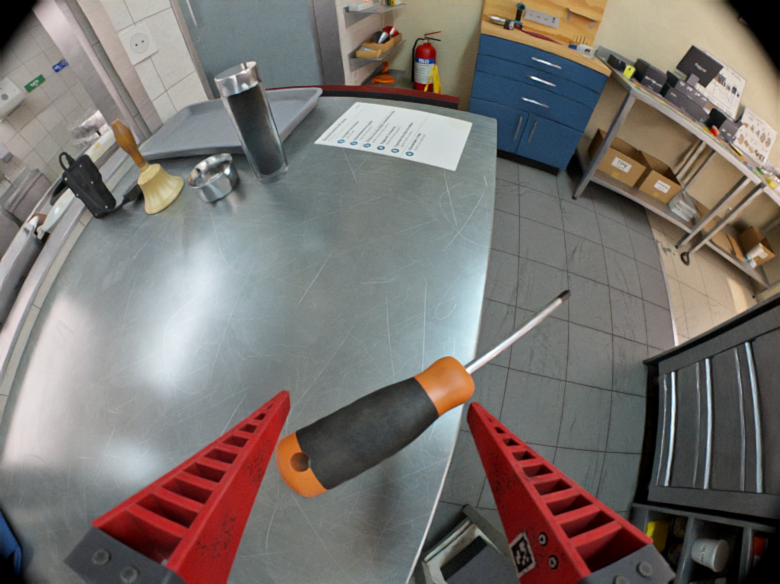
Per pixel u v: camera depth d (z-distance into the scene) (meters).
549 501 0.061
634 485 0.797
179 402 0.215
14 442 0.158
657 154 1.343
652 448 0.859
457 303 0.252
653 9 0.532
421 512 0.177
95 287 0.279
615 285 1.262
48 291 0.286
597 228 1.440
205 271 0.278
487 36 0.959
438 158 0.342
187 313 0.256
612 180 1.338
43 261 0.281
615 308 1.202
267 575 0.148
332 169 0.339
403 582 0.149
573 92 1.041
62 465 0.164
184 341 0.242
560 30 0.963
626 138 1.408
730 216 0.872
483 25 0.947
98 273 0.290
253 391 0.222
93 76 0.236
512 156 1.663
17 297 0.249
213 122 0.438
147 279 0.278
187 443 0.199
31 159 0.876
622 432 0.927
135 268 0.288
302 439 0.110
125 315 0.257
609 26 0.783
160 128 0.425
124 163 0.400
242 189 0.333
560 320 1.190
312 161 0.349
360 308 0.253
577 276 1.291
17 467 0.142
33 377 0.212
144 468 0.183
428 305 0.252
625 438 0.911
